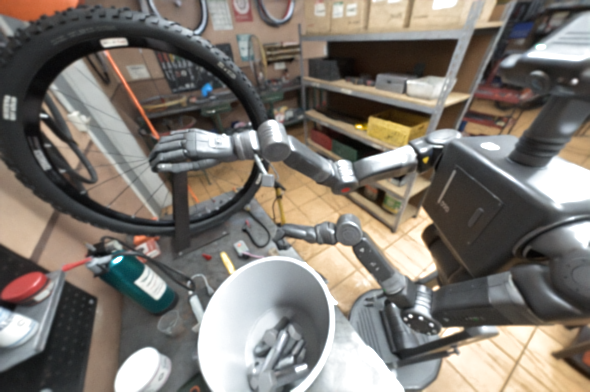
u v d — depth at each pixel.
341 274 1.685
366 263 0.501
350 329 0.594
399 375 0.990
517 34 4.693
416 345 0.990
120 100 2.284
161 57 2.768
